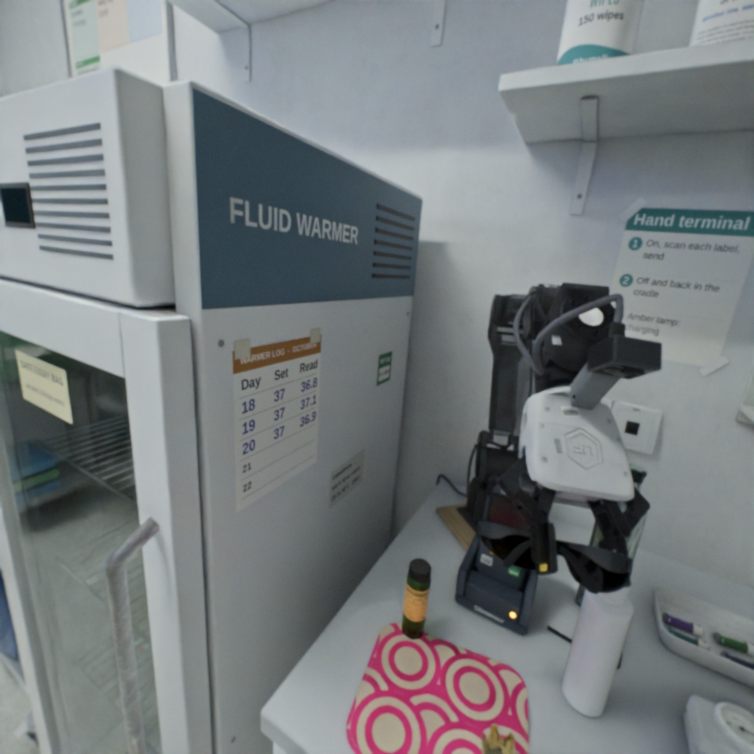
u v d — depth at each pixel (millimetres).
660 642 566
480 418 906
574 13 555
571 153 721
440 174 846
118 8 1242
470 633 552
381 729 425
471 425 921
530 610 539
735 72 449
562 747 427
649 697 488
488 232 820
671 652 552
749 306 639
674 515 748
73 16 1364
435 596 609
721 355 667
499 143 777
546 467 372
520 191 775
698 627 575
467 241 845
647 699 486
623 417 749
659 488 752
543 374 421
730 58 432
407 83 845
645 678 512
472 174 814
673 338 696
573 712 463
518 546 393
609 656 433
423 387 965
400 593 609
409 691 465
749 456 676
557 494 391
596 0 531
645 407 731
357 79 899
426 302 919
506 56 743
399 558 681
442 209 859
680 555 756
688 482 727
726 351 664
